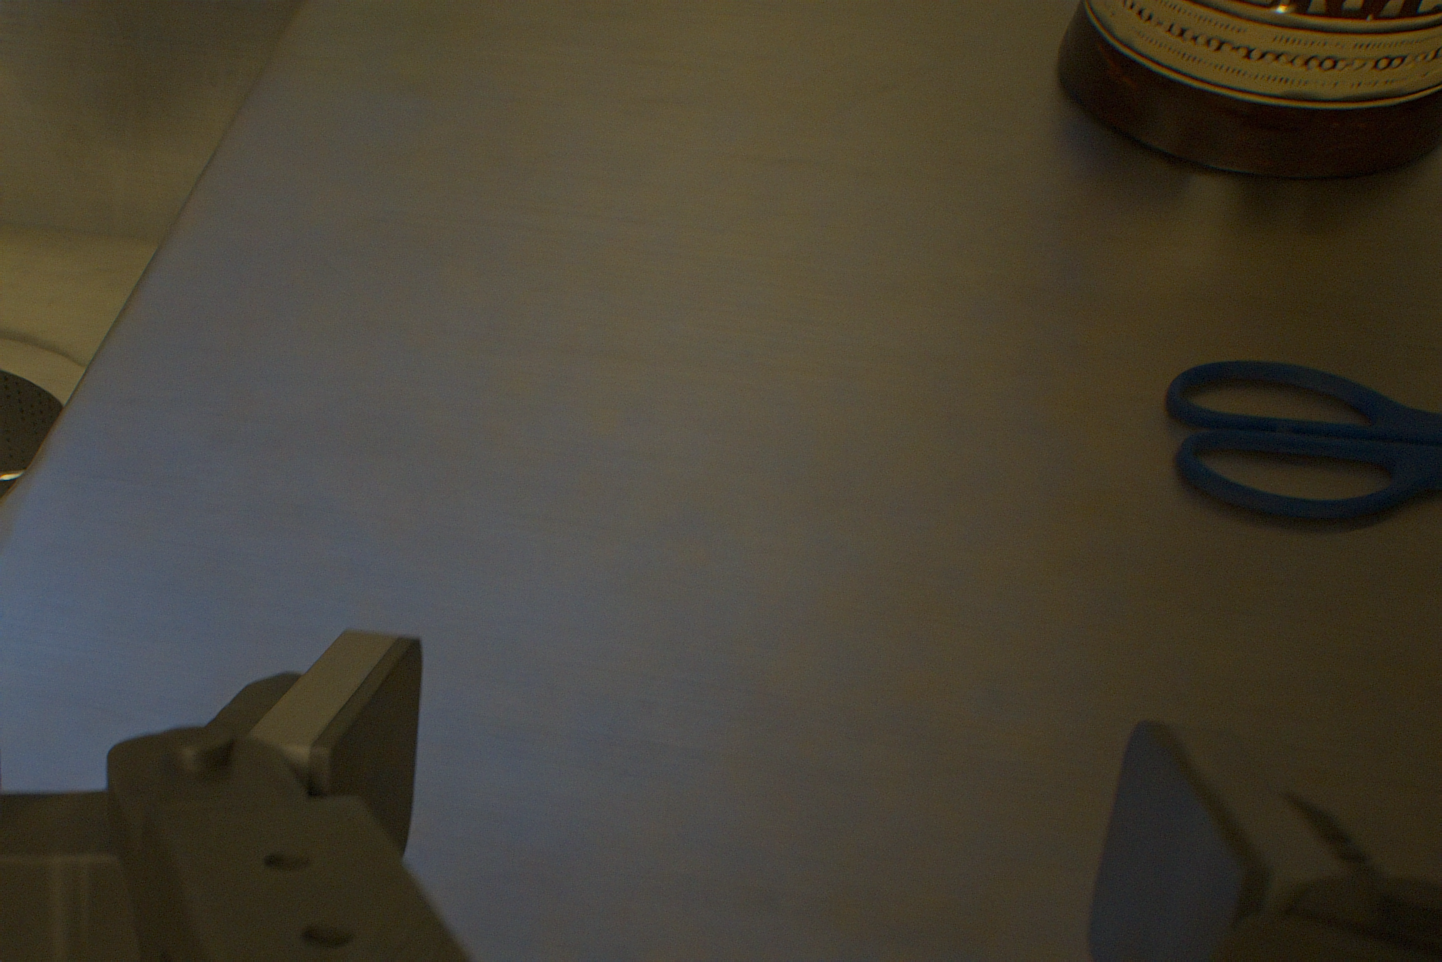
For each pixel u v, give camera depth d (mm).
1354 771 304
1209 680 319
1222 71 420
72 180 742
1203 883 122
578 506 353
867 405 374
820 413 372
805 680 320
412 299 402
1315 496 353
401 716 151
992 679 320
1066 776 304
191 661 325
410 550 345
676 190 432
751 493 355
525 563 342
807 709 315
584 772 306
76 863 112
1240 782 129
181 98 702
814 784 304
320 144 449
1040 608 332
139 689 321
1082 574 338
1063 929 283
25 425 723
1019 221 421
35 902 113
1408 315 393
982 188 431
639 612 333
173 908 87
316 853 89
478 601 335
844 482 357
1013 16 490
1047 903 286
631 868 292
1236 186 430
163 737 116
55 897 113
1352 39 406
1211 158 432
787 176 436
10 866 112
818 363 384
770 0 498
